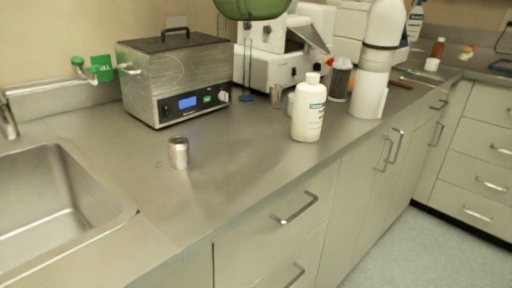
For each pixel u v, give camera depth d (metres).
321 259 1.104
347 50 1.497
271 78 1.067
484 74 1.492
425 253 1.715
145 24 1.009
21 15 0.781
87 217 0.817
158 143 0.792
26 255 0.733
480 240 1.820
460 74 1.504
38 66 0.843
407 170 1.555
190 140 0.813
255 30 1.113
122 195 0.611
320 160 0.756
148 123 0.854
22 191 0.772
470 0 2.002
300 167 0.726
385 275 1.580
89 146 0.765
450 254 1.718
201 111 0.926
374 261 1.653
